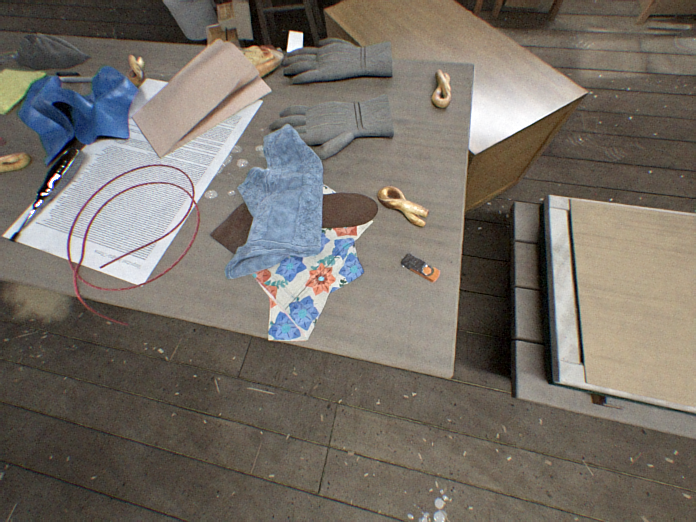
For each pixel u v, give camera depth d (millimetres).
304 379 1055
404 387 1023
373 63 551
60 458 1002
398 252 413
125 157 525
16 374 1131
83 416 1053
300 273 392
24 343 1181
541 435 939
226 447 983
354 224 431
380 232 428
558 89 926
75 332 1186
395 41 1084
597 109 1501
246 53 562
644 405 678
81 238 458
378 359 356
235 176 491
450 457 930
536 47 1733
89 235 459
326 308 386
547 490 881
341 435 974
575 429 940
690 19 1747
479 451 931
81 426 1039
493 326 1089
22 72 648
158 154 519
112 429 1029
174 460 977
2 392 1106
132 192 490
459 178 459
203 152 518
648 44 1679
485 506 875
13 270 442
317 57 569
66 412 1062
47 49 624
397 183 463
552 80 944
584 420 949
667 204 1250
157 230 455
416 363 351
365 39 1102
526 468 906
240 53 524
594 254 725
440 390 1012
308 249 395
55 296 1255
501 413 972
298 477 935
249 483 937
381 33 1111
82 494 955
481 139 861
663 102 1491
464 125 505
